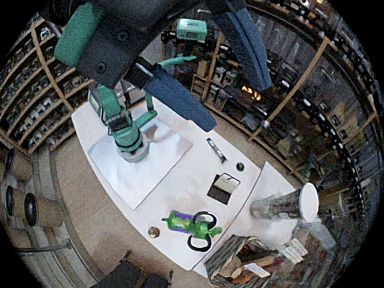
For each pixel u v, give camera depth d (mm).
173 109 63
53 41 349
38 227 361
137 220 373
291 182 1396
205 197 448
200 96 1701
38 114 648
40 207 413
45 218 422
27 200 326
